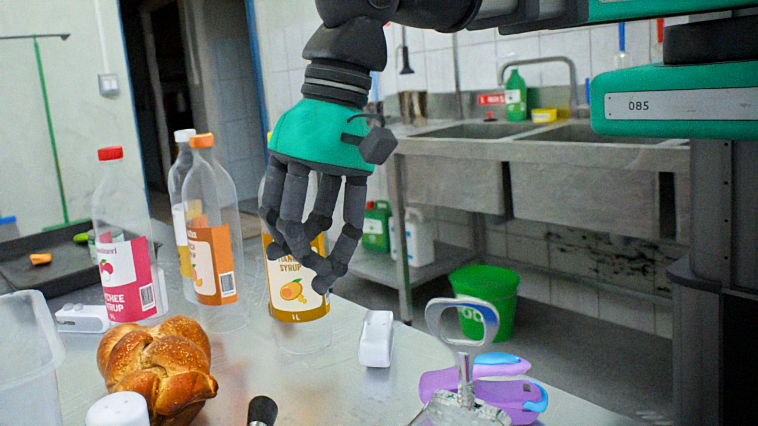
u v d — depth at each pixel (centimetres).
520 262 242.5
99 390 66.3
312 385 61.8
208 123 493.5
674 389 94.0
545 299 240.7
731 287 82.8
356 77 44.0
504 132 226.3
